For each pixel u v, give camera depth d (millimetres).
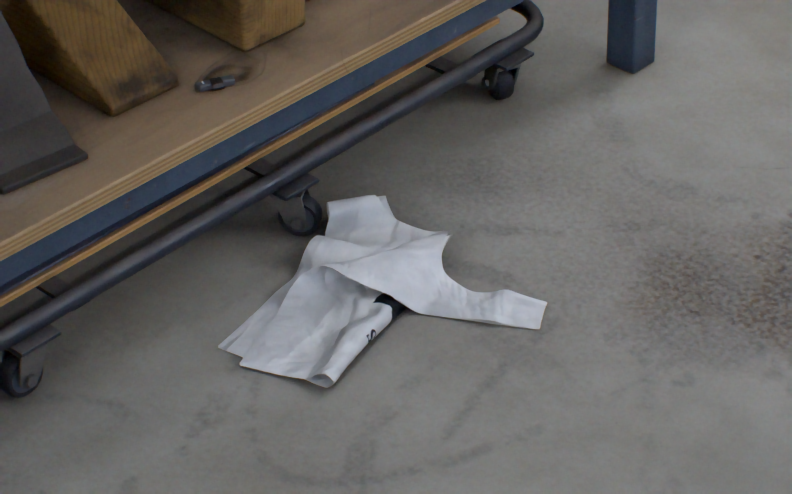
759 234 2355
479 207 2412
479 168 2478
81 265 2337
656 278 2292
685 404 2116
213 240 2370
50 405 2137
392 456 2062
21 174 2047
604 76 2644
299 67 2217
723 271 2300
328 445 2078
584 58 2682
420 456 2061
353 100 2458
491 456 2059
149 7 2333
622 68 2653
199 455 2069
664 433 2080
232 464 2057
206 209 2421
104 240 2235
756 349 2186
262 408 2127
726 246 2338
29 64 2225
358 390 2147
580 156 2495
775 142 2511
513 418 2105
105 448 2081
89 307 2272
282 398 2139
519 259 2327
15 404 2140
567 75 2648
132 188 2068
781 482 2016
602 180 2452
